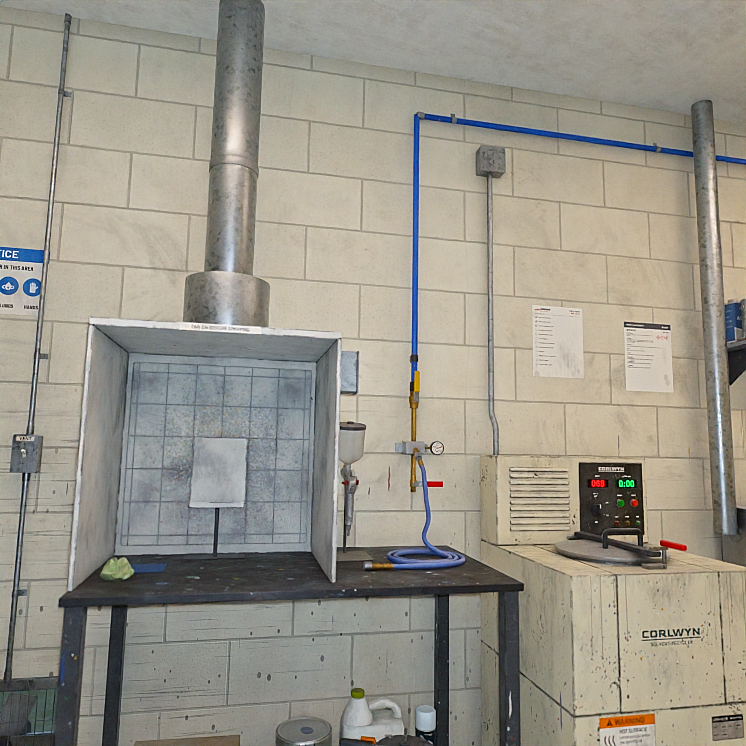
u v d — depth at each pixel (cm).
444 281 219.3
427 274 218.2
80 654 127.3
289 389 191.1
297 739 166.4
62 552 181.4
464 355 217.5
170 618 185.6
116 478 173.9
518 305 224.7
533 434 219.6
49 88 197.2
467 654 204.4
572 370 226.1
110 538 169.5
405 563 168.7
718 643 156.6
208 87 209.0
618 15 196.0
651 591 154.2
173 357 185.7
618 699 148.7
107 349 155.3
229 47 184.3
